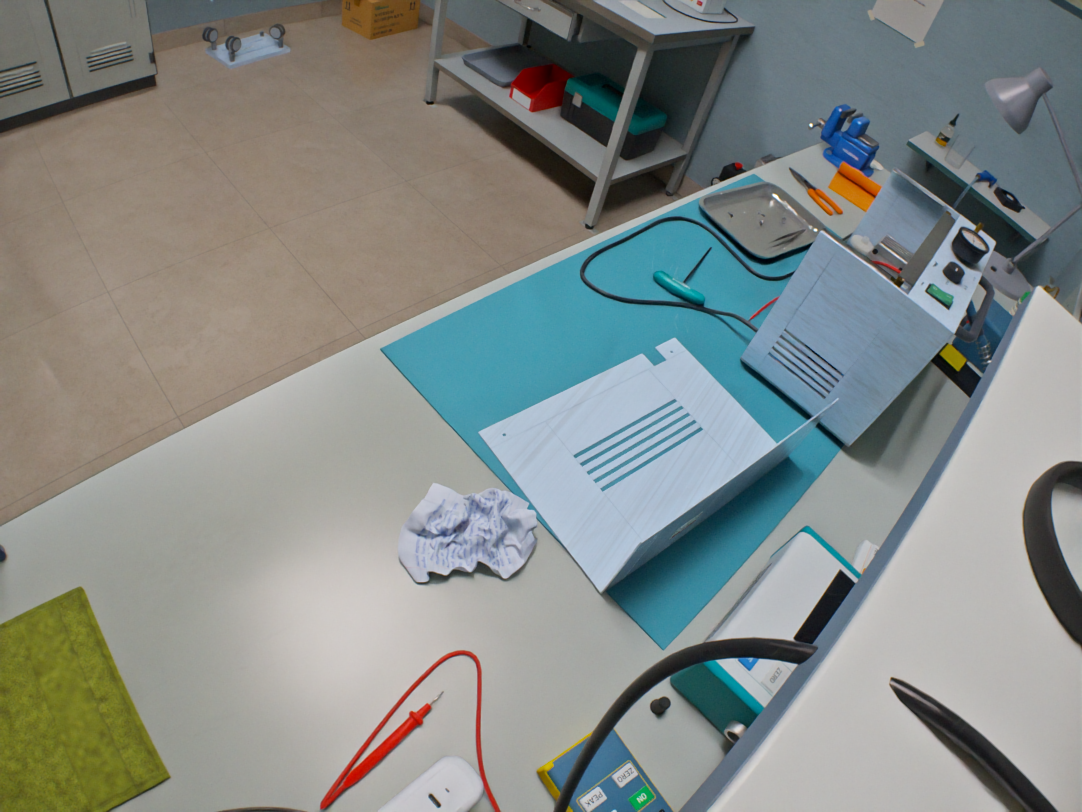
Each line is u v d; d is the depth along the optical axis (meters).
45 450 1.499
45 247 1.915
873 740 0.147
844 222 1.269
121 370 1.702
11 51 2.020
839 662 0.160
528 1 2.189
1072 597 0.176
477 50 2.884
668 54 2.564
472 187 2.569
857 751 0.145
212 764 0.480
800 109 2.266
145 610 0.544
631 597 0.661
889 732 0.149
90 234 1.993
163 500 0.615
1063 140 1.074
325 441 0.701
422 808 0.435
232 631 0.555
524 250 2.386
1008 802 0.140
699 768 0.565
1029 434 0.240
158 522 0.599
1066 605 0.179
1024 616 0.181
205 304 1.915
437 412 0.756
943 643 0.169
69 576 0.542
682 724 0.590
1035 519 0.198
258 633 0.560
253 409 0.705
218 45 2.924
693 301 0.966
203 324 1.866
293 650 0.558
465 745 0.541
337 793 0.486
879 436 0.895
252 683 0.531
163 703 0.499
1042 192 1.738
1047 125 1.630
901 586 0.179
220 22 2.967
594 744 0.269
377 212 2.351
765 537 0.741
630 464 0.763
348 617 0.590
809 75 2.170
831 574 0.631
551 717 0.572
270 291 2.004
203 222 2.136
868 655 0.163
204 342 1.827
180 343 1.805
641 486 0.747
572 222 2.560
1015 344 0.281
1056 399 0.262
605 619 0.644
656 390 0.845
